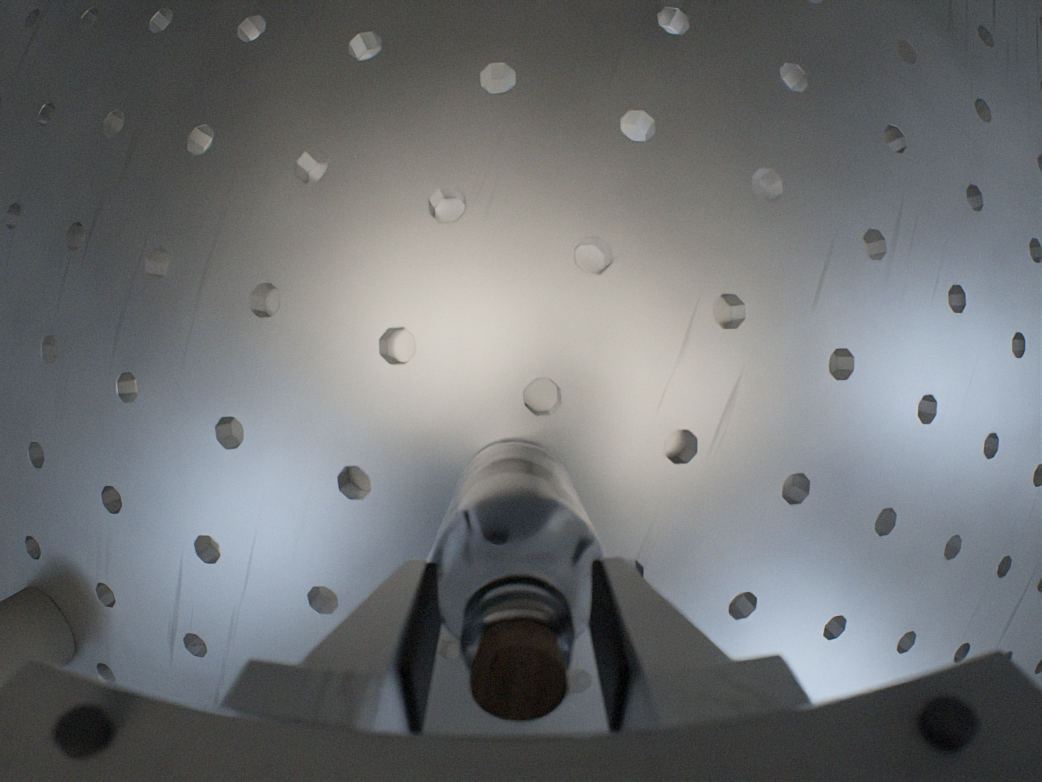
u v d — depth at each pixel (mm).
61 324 162
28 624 156
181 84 151
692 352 163
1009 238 157
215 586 174
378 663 64
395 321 162
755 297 161
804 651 177
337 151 155
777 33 149
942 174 154
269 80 152
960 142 152
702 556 172
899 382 164
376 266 160
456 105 154
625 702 71
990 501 171
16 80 147
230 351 163
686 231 159
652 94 153
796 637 177
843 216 157
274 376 164
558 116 154
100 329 162
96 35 146
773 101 153
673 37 150
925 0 144
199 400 165
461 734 181
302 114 154
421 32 150
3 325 161
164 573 174
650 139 155
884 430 167
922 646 179
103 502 171
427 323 162
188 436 167
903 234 158
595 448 167
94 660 180
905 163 154
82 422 166
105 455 168
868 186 156
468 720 180
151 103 151
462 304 162
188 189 156
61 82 148
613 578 88
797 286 161
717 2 148
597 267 172
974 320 161
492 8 149
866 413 166
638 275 161
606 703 76
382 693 56
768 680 52
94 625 178
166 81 150
